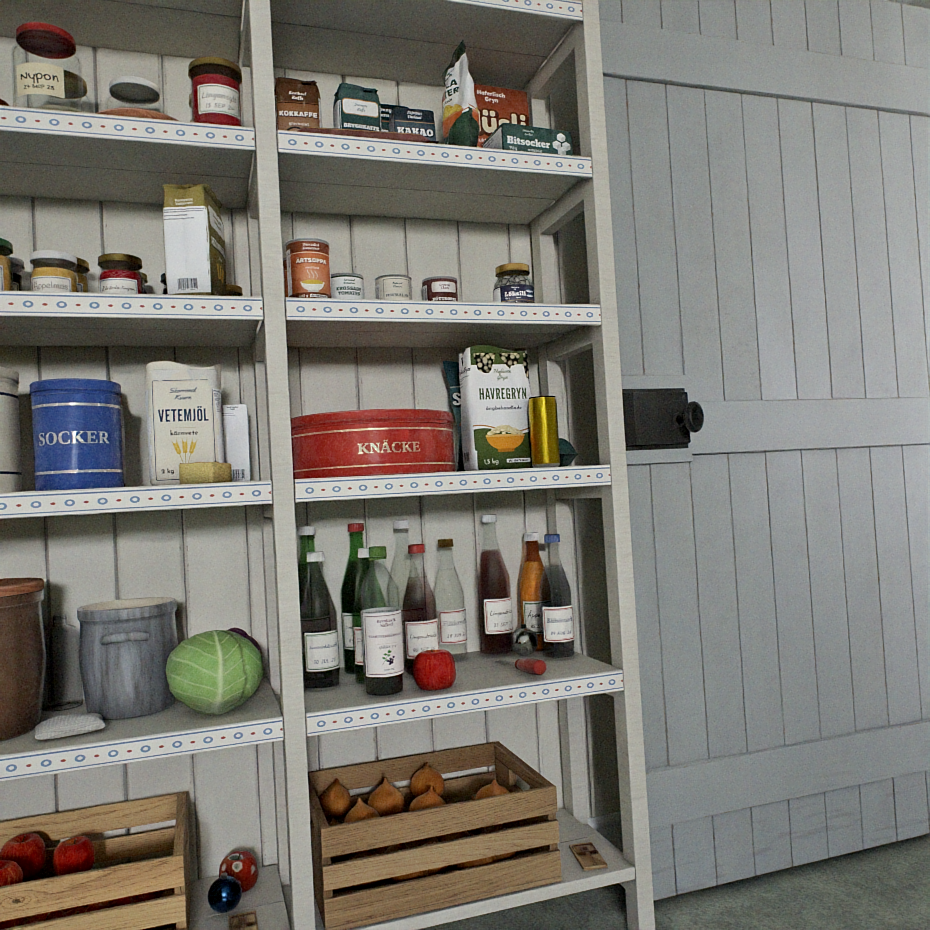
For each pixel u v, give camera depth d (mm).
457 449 1728
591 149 1502
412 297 1712
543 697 1419
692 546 1647
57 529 1479
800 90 1768
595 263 1506
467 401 1513
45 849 1419
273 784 1577
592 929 1514
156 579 1527
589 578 1812
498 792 1442
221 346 1578
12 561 1452
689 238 1679
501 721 1731
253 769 1567
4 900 1149
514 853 1442
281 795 1519
